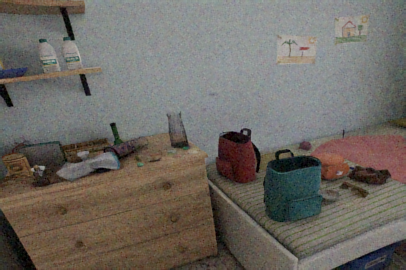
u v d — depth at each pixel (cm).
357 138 184.9
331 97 188.6
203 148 165.6
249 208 117.6
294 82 171.8
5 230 132.1
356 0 165.5
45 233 102.4
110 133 140.9
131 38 127.1
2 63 111.6
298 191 98.8
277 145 187.0
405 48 198.1
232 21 141.8
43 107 124.4
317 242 94.3
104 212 108.5
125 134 144.0
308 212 100.4
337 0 160.4
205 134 162.3
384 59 194.6
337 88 187.5
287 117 180.7
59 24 113.7
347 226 99.3
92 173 104.5
